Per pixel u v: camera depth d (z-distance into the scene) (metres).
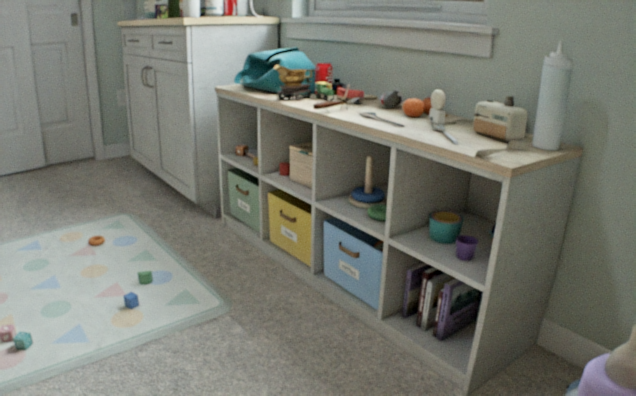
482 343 1.148
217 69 2.015
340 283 1.584
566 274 1.303
